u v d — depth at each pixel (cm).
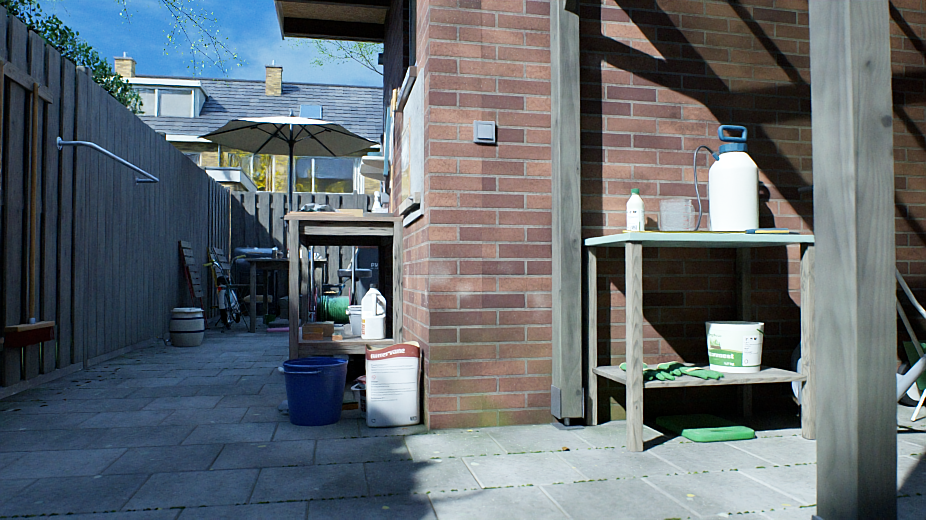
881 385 99.2
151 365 392.8
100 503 152.8
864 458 98.2
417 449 203.2
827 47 103.7
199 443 209.4
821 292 105.2
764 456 192.9
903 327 269.8
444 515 146.6
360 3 392.1
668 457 192.9
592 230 242.4
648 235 200.2
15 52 293.6
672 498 157.8
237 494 160.5
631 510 149.4
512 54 237.7
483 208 234.1
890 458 99.2
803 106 262.3
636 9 248.3
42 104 322.4
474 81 234.4
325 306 463.4
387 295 409.2
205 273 740.0
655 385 201.7
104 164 412.0
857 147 99.3
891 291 99.9
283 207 921.7
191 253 642.8
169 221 577.3
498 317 234.3
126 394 295.8
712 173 238.0
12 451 197.4
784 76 260.9
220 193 834.8
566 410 229.1
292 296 306.1
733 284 253.8
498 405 233.5
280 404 261.6
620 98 246.0
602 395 241.6
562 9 232.4
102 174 408.6
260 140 732.1
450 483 169.5
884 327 99.5
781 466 183.4
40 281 329.1
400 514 147.3
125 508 149.8
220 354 452.3
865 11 100.3
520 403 235.2
